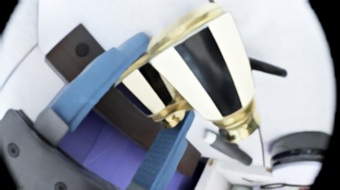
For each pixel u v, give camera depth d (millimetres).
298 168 83
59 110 51
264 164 191
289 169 93
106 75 69
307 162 77
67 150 140
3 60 206
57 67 113
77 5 109
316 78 57
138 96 96
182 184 277
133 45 83
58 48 112
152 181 87
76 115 57
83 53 128
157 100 98
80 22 129
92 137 165
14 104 235
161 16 88
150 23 97
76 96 57
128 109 168
